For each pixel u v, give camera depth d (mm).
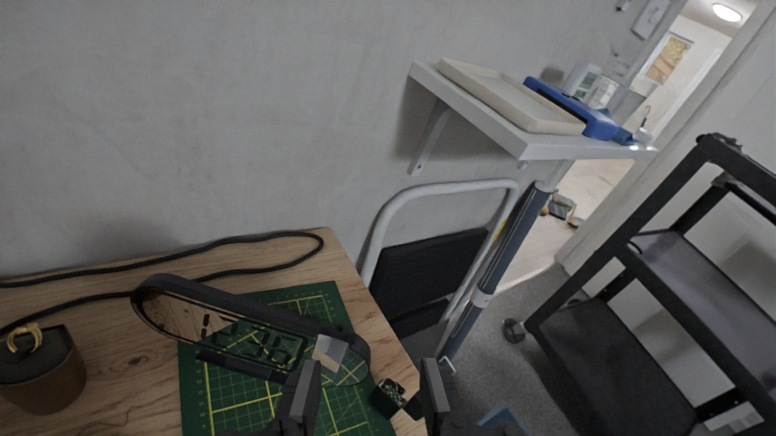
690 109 1364
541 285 1793
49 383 198
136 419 240
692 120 1373
